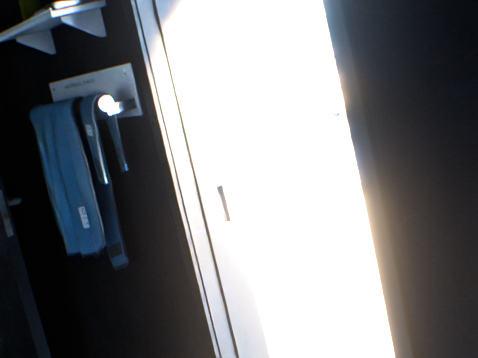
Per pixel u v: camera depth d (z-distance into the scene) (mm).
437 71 1522
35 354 3646
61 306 4015
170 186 2576
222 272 2626
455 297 1675
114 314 3406
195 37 2516
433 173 1618
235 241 2643
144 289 3050
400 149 1676
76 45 2909
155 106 2498
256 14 4703
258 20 4712
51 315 4214
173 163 2543
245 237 2794
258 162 4141
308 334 2927
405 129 1645
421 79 1563
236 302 2656
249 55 4399
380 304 3021
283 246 2849
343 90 1743
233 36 4659
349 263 2953
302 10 4804
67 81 3066
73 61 2976
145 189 2778
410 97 1604
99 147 2642
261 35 4723
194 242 2592
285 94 2983
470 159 1524
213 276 2630
